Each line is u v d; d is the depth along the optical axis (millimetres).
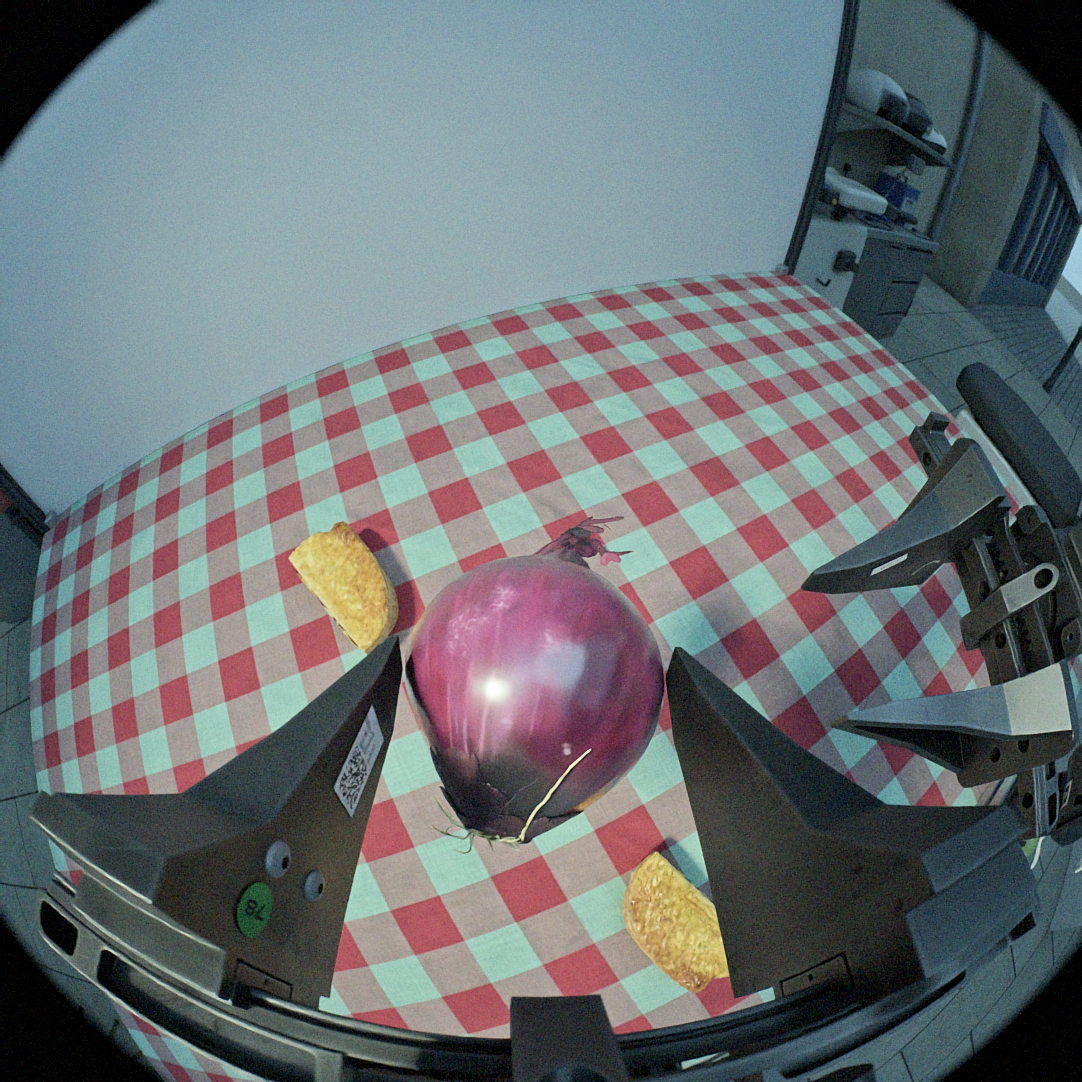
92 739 276
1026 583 95
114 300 298
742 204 593
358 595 343
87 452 397
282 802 51
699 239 631
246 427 490
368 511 428
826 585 127
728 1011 200
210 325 405
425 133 354
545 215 507
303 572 359
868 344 641
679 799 303
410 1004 205
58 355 283
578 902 262
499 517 427
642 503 440
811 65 358
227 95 205
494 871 273
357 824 75
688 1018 201
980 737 101
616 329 592
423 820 290
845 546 422
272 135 273
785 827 57
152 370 394
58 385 307
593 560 407
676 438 486
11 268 157
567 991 220
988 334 2690
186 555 394
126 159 187
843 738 321
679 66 356
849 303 1574
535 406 505
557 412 501
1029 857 698
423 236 463
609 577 399
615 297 640
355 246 432
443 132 361
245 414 502
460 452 467
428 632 96
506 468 458
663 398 520
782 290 707
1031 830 65
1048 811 67
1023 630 101
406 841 281
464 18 243
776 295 692
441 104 330
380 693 86
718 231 629
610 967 232
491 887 266
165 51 110
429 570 397
